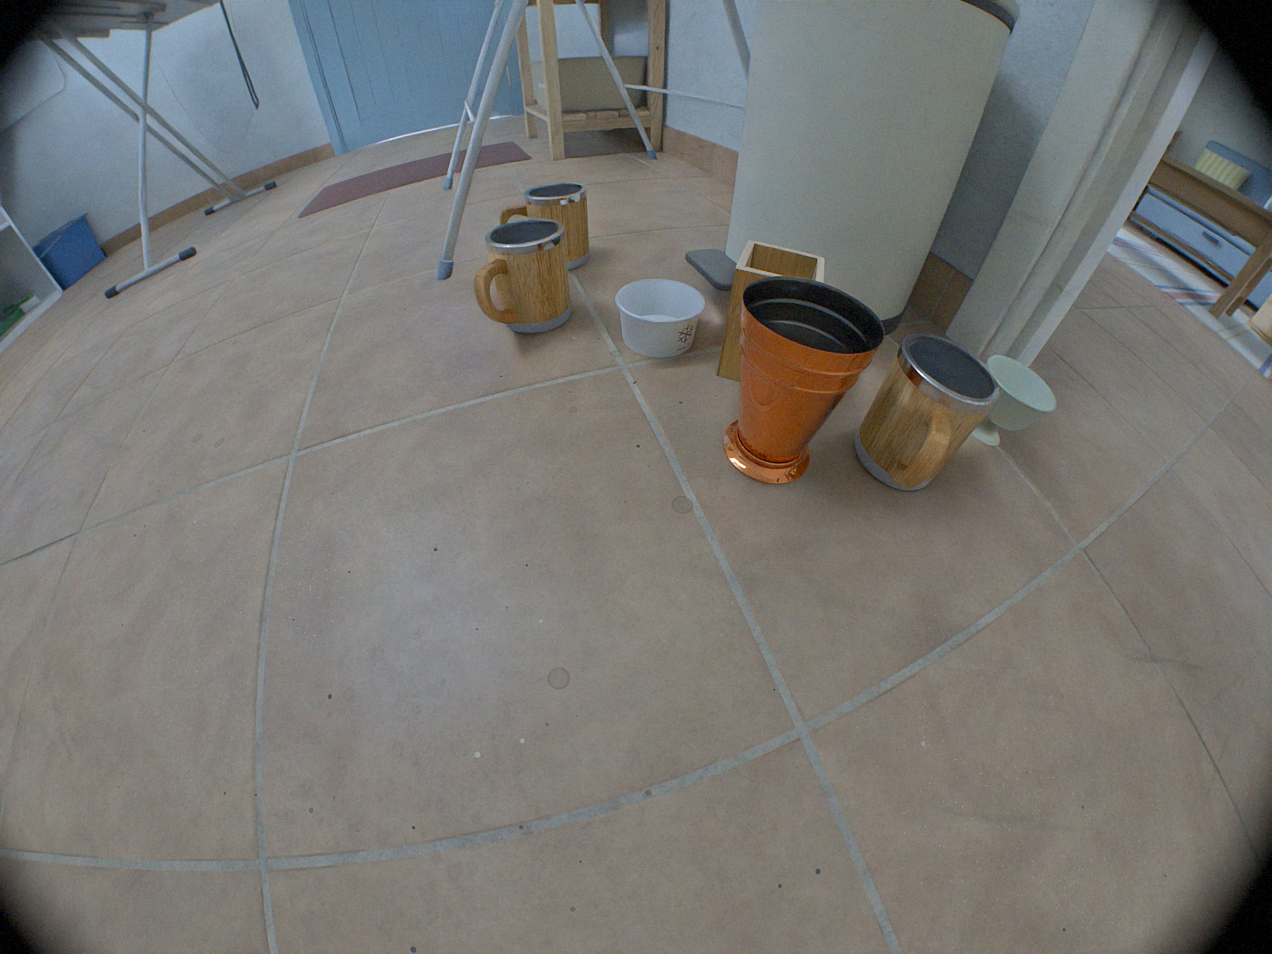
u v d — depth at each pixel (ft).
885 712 0.689
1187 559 0.803
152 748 0.590
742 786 0.633
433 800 0.616
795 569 0.883
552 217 1.501
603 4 3.025
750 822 0.595
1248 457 1.094
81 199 3.610
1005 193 1.017
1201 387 1.462
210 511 0.990
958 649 0.747
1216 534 0.844
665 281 1.348
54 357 1.964
